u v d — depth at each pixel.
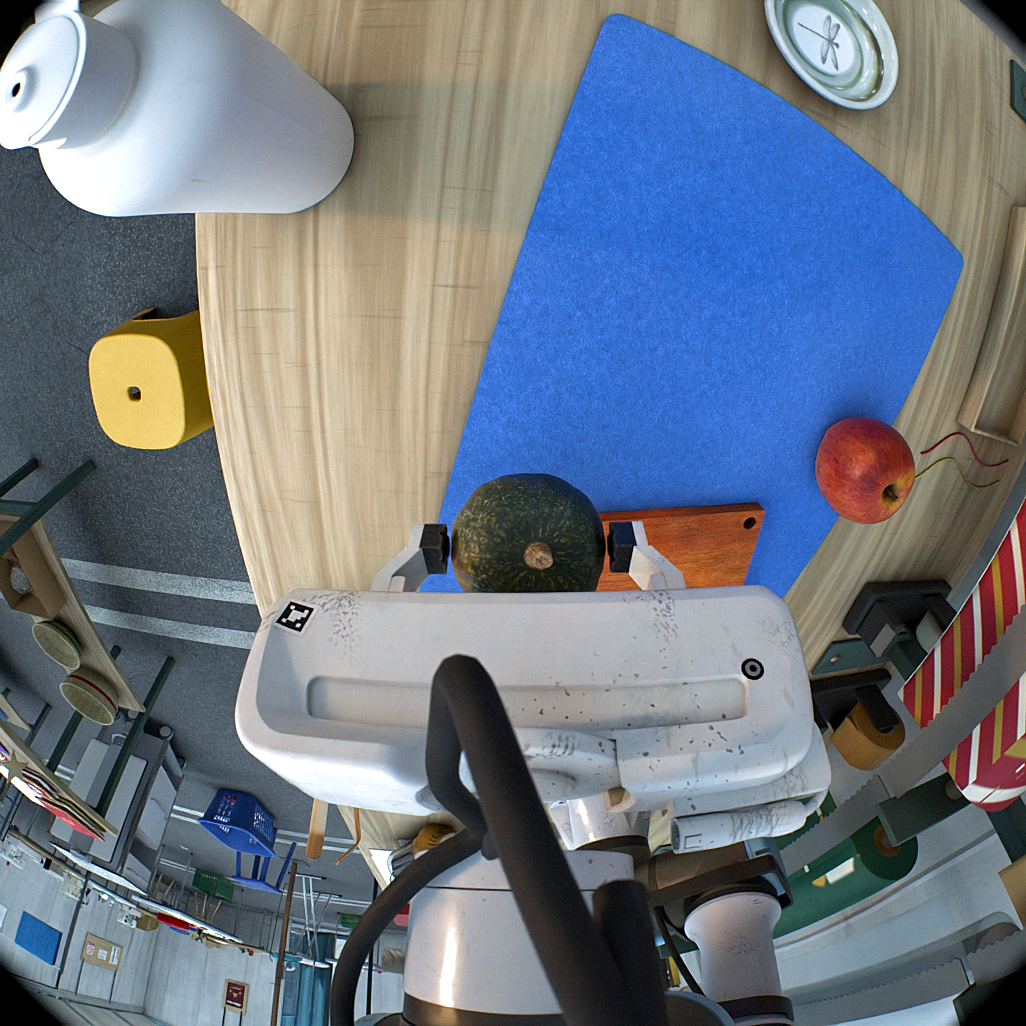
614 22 0.153
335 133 0.154
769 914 0.267
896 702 0.573
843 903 0.325
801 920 0.370
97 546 1.298
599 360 0.253
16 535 0.800
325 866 3.145
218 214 0.194
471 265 0.225
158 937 4.071
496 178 0.201
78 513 1.221
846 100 0.153
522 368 0.253
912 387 0.270
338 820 2.493
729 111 0.178
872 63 0.143
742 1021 0.169
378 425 0.268
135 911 3.401
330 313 0.231
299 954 2.549
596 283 0.230
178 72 0.062
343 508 0.296
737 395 0.267
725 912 0.276
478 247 0.220
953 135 0.166
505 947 0.074
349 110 0.175
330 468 0.280
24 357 0.916
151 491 1.207
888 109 0.166
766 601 0.157
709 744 0.120
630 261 0.224
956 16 0.108
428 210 0.208
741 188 0.202
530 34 0.159
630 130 0.186
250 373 0.244
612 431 0.276
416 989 0.072
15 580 0.934
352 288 0.226
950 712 0.245
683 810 0.118
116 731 1.724
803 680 0.132
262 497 0.287
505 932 0.077
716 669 0.139
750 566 0.342
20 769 0.676
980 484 0.325
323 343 0.240
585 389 0.261
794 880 0.394
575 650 0.149
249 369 0.243
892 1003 0.165
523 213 0.212
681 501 0.305
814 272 0.226
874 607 0.361
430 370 0.253
